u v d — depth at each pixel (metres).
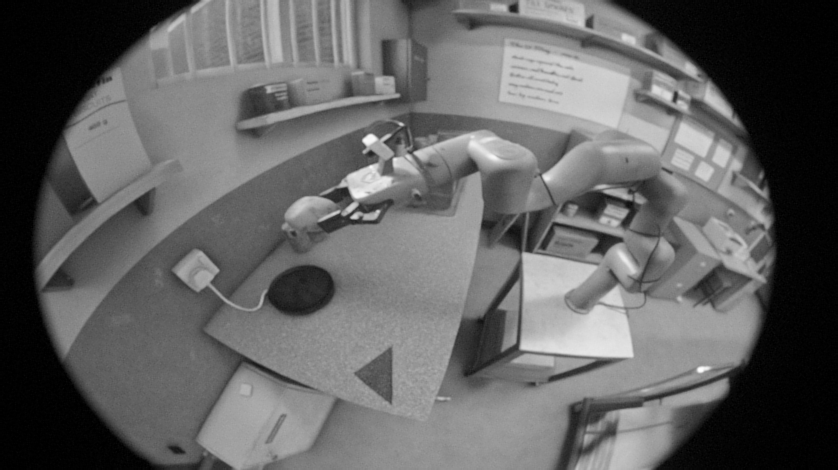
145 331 0.303
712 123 0.535
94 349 0.163
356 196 0.310
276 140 0.573
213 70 0.311
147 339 0.304
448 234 0.771
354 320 0.524
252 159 0.522
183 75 0.250
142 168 0.184
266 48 0.367
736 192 0.724
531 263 0.843
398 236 0.765
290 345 0.464
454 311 0.541
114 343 0.217
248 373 0.586
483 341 1.119
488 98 1.266
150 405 0.249
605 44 0.568
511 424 0.865
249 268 0.627
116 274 0.243
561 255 1.764
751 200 0.617
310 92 0.501
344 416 0.943
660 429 0.360
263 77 0.409
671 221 1.278
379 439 0.839
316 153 0.771
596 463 0.393
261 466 0.599
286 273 0.618
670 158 0.983
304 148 0.701
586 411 0.734
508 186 0.283
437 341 0.480
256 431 0.424
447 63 1.124
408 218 0.845
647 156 0.222
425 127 1.589
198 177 0.391
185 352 0.408
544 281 0.770
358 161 1.082
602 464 0.359
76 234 0.102
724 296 1.005
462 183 1.074
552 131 1.299
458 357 1.235
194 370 0.426
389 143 1.360
